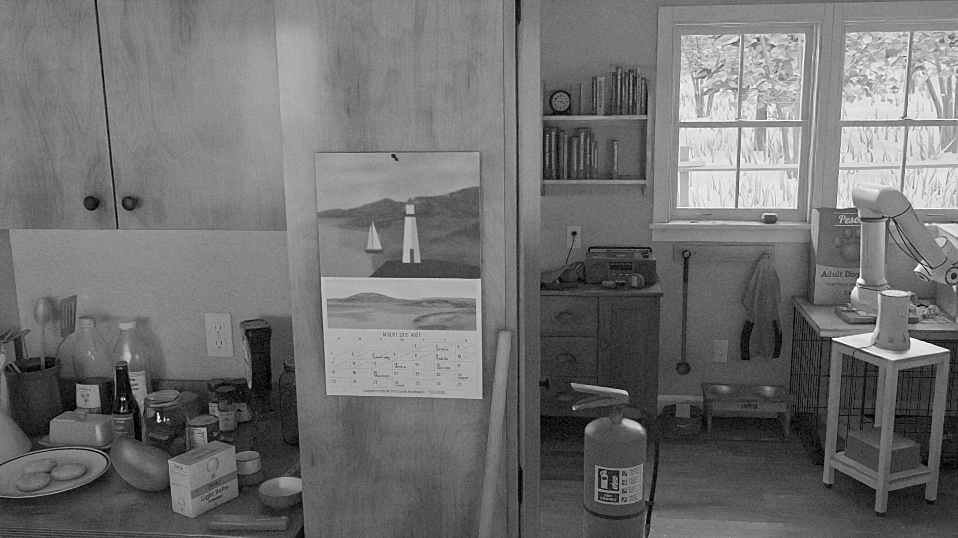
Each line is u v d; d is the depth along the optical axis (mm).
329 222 1636
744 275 4723
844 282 4464
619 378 4490
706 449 4475
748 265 4710
